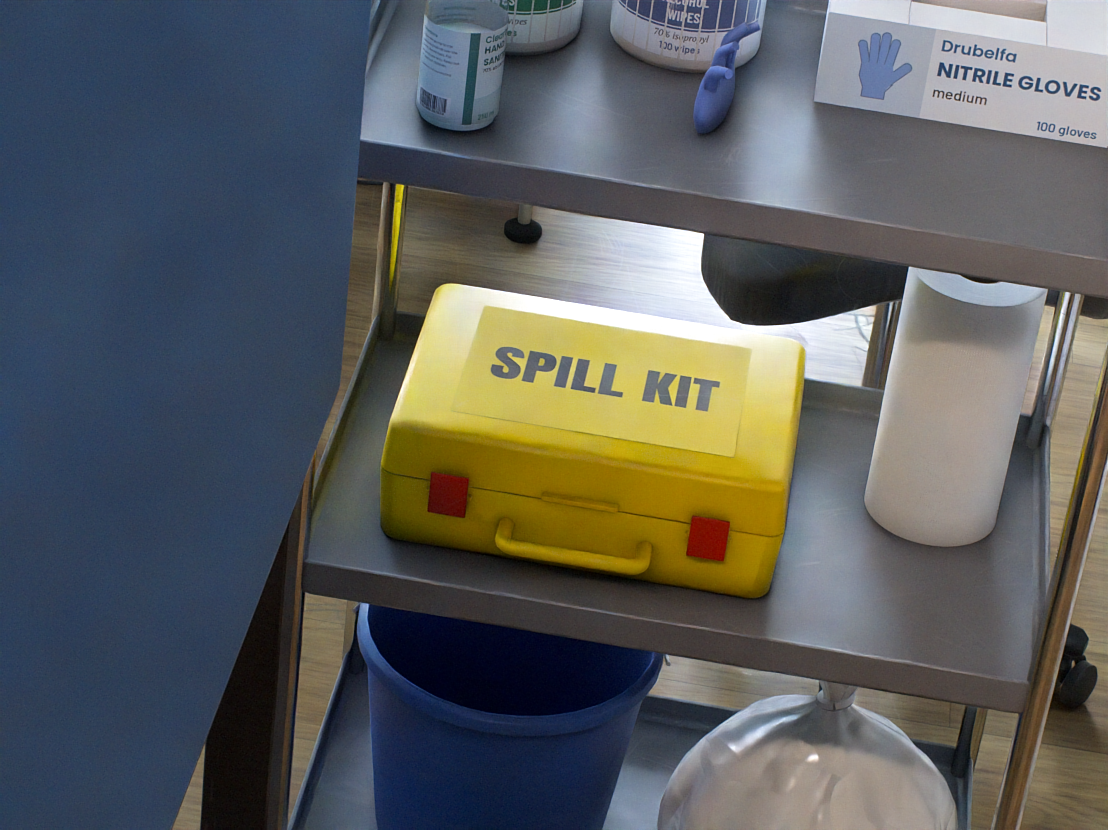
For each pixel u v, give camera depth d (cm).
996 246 212.7
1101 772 306.2
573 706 274.5
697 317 373.0
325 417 180.3
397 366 264.7
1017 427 265.2
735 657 234.1
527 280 376.1
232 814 196.5
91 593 120.5
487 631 273.7
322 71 157.3
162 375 127.7
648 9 233.5
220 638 154.7
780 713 261.1
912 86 231.9
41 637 112.7
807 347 369.9
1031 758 235.1
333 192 168.4
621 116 227.9
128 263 117.1
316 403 175.5
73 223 106.8
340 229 173.5
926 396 243.7
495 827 257.5
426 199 390.6
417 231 383.4
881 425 249.7
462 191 216.1
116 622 126.6
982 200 222.9
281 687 192.7
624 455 236.5
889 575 246.2
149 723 138.3
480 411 239.5
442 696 275.4
